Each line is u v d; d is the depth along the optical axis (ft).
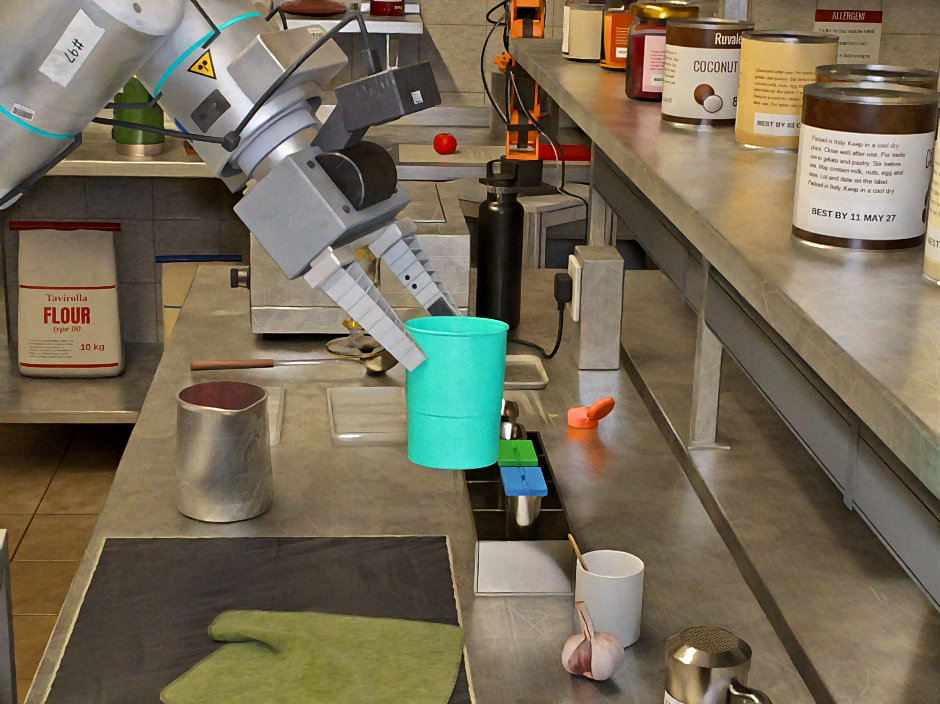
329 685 4.615
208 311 8.690
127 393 14.474
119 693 4.573
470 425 3.632
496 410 3.675
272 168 3.660
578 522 5.917
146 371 15.139
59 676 4.661
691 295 6.883
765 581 5.460
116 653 4.810
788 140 5.444
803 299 3.463
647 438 6.853
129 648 4.843
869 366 2.978
